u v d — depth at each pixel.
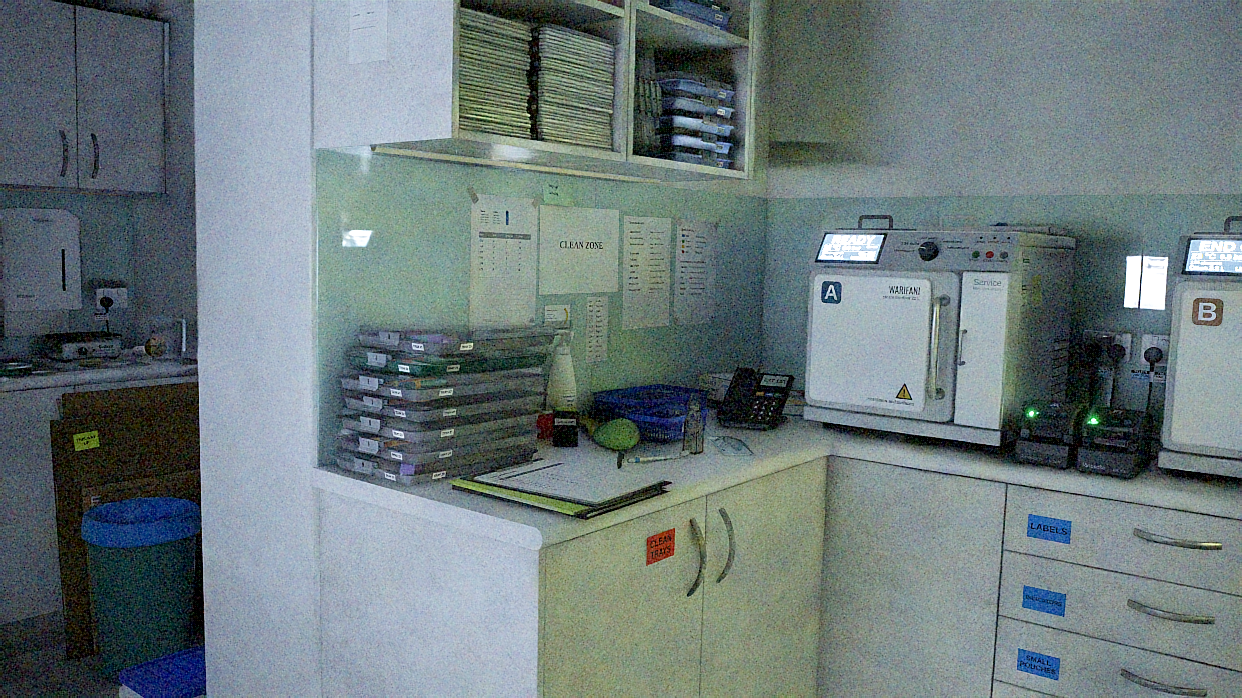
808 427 2.443
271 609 1.991
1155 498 1.855
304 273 1.844
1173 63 2.388
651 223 2.641
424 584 1.704
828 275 2.338
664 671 1.832
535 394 1.980
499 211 2.193
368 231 1.920
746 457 2.066
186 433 3.304
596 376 2.512
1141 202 2.449
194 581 3.299
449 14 1.565
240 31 1.931
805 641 2.290
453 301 2.110
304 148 1.820
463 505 1.626
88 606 3.052
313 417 1.863
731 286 2.987
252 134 1.925
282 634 1.972
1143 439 1.995
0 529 2.928
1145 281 2.455
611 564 1.676
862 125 2.906
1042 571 2.014
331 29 1.758
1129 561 1.908
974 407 2.142
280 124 1.863
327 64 1.771
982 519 2.085
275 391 1.930
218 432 2.075
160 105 3.503
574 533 1.561
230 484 2.059
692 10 2.119
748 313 3.078
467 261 2.132
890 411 2.267
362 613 1.822
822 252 2.365
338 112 1.759
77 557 3.026
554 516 1.574
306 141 1.815
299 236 1.847
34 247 3.389
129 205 3.741
